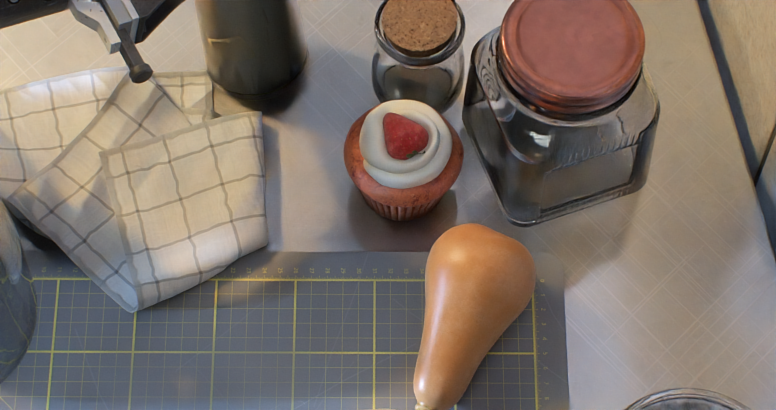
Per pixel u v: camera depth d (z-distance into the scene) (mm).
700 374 1193
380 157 1186
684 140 1269
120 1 1083
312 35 1304
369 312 1207
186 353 1194
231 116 1255
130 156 1245
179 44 1300
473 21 1310
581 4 1147
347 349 1196
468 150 1264
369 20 1310
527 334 1201
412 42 1204
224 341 1198
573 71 1126
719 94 1286
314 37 1303
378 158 1187
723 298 1217
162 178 1241
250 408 1177
